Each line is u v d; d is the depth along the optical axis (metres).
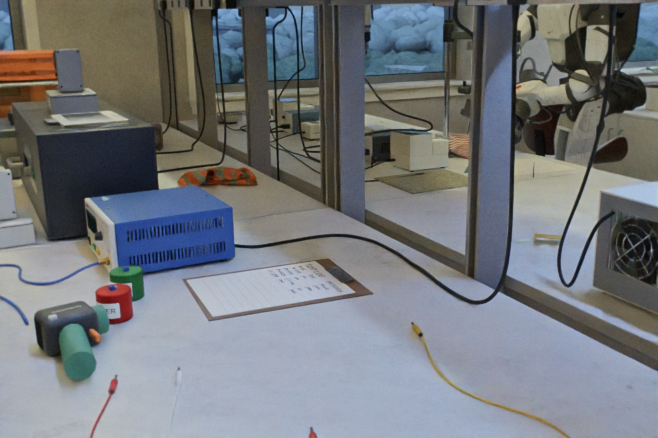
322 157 2.044
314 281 1.465
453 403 1.017
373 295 1.402
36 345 1.207
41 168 1.690
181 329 1.262
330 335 1.232
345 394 1.043
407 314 1.313
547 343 1.194
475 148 1.446
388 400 1.026
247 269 1.549
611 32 1.257
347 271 1.531
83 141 1.717
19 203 2.103
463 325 1.265
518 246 1.679
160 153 2.796
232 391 1.055
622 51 2.723
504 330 1.244
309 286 1.439
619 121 4.558
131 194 1.688
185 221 1.526
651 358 1.208
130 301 1.298
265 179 2.367
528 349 1.174
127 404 1.023
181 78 4.469
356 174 1.968
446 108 2.646
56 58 1.966
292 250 1.668
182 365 1.134
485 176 1.424
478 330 1.245
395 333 1.237
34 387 1.072
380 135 2.599
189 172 2.335
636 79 2.826
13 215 1.731
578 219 1.886
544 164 2.543
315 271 1.520
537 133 3.997
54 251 1.679
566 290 1.416
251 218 1.927
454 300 1.374
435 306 1.347
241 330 1.255
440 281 1.470
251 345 1.199
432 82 5.289
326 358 1.151
